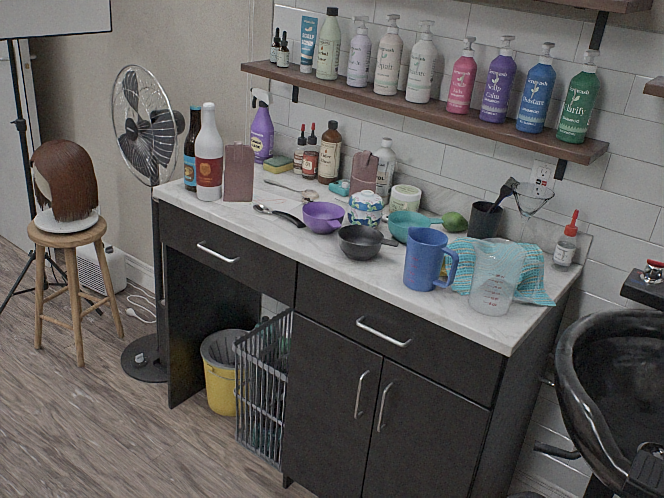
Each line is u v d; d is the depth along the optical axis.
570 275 1.650
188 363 2.321
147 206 2.848
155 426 2.254
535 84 1.526
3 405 2.275
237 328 2.499
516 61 1.651
